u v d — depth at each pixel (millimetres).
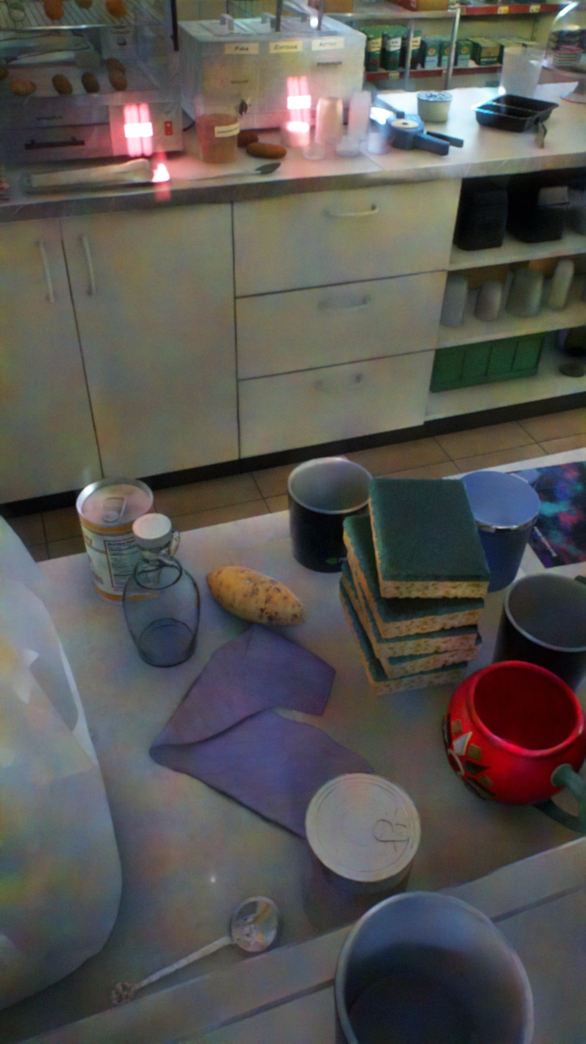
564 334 2747
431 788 658
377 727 702
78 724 414
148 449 2172
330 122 1965
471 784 615
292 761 662
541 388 2604
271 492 2365
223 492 2360
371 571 692
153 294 1892
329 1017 438
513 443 2585
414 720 708
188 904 583
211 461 2272
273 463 2445
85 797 445
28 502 2234
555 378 2654
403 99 2358
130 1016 436
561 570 858
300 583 834
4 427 1984
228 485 2386
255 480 2408
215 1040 429
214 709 704
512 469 993
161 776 661
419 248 2055
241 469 2417
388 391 2326
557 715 663
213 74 1931
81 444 2091
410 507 716
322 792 536
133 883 594
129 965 551
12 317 1814
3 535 466
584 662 673
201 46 1884
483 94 2426
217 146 1836
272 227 1885
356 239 1978
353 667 752
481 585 662
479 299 2391
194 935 567
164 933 567
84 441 2088
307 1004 443
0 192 1636
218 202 1784
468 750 601
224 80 1948
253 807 638
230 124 1821
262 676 736
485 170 1952
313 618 797
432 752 684
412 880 600
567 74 2268
